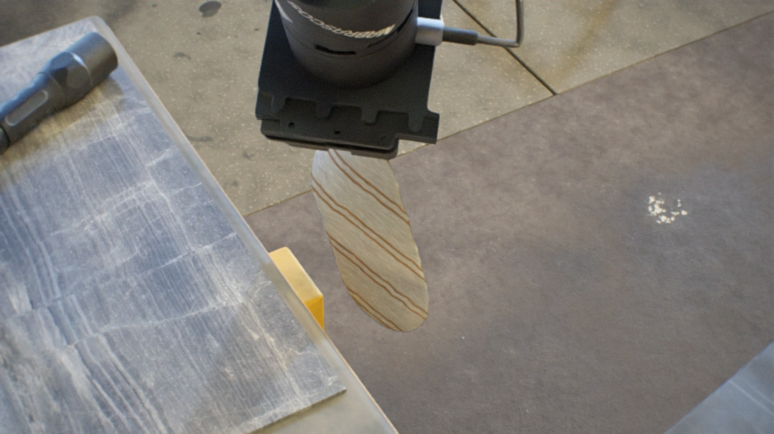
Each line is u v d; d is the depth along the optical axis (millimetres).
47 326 675
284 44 547
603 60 2073
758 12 2185
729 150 1918
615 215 1812
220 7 2165
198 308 686
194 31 2118
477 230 1788
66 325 676
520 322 1667
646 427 1545
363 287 771
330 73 523
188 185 756
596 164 1890
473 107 1981
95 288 695
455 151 1907
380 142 543
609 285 1715
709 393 1582
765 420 606
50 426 627
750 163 1897
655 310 1683
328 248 1759
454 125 1950
